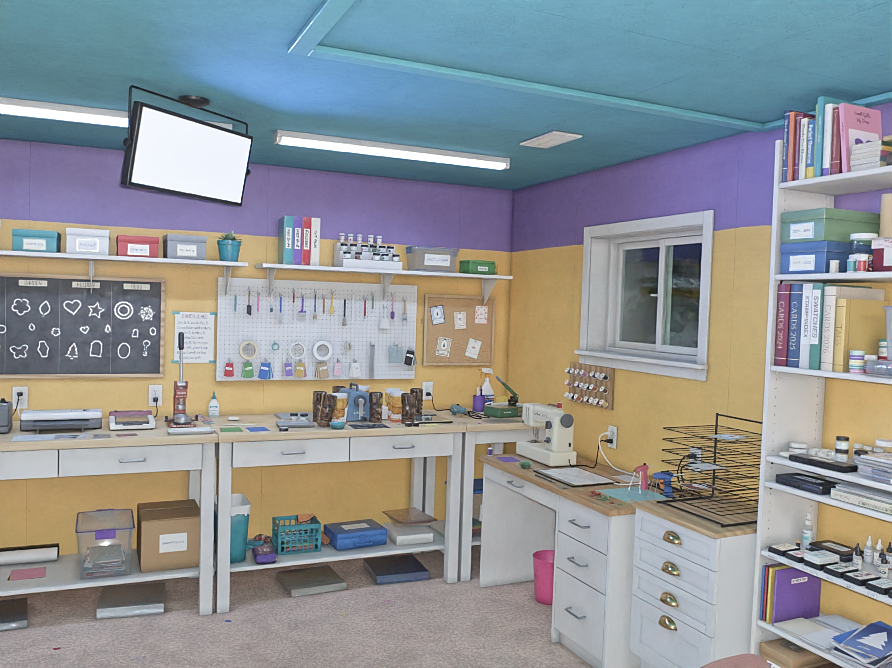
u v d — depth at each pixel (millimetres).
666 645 2966
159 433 3681
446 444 4220
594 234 4170
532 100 2829
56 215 3929
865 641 2431
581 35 2136
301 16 2059
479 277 4693
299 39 2187
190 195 2982
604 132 3299
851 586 2401
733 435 2953
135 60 2483
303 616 3770
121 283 4066
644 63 2359
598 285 4246
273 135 3572
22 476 3362
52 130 3587
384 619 3768
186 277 4212
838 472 2463
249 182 4328
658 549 3007
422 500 4843
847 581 2425
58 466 3567
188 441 3639
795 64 2311
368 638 3546
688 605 2859
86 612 3714
